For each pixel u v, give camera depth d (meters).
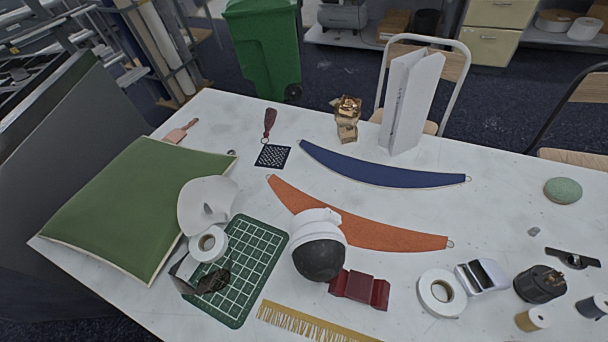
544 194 0.657
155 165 0.730
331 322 0.529
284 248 0.638
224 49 3.152
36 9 1.566
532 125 1.845
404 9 2.586
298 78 2.168
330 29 2.822
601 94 0.968
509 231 0.607
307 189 0.745
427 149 0.792
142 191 0.667
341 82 2.440
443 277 0.537
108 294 0.614
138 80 2.888
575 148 1.681
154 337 1.247
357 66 2.588
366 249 0.617
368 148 0.821
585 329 0.478
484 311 0.513
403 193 0.703
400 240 0.616
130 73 2.008
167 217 0.633
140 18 2.082
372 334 0.509
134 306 0.590
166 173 0.706
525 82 2.154
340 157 0.802
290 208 0.706
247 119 0.980
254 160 0.841
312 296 0.564
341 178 0.757
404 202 0.685
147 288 0.613
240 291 0.584
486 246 0.591
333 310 0.542
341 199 0.712
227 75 2.749
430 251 0.598
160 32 2.075
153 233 0.611
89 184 0.732
